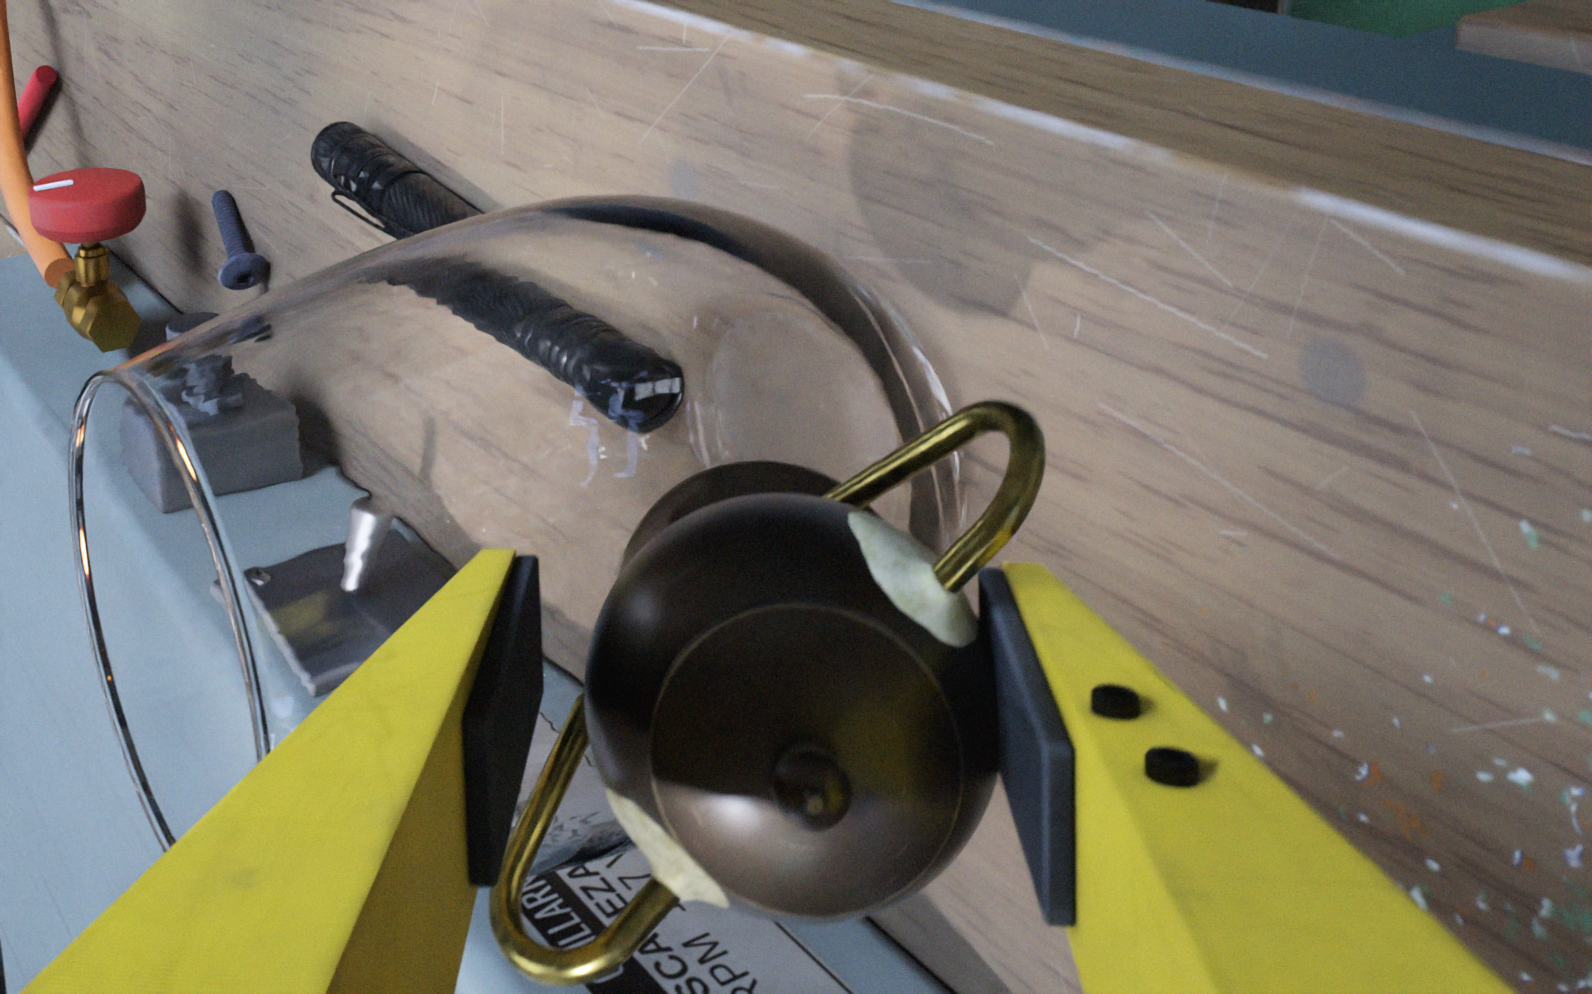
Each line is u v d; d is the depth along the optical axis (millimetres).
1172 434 220
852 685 126
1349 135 217
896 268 260
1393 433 193
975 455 252
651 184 314
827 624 128
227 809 103
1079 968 115
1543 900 186
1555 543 179
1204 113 229
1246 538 213
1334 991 80
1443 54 250
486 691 127
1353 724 204
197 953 87
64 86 639
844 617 128
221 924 90
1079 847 114
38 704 538
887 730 126
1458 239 184
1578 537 177
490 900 145
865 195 264
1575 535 177
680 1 307
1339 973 81
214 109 505
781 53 276
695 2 305
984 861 264
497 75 357
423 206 368
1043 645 126
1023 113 234
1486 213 189
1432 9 735
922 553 140
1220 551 216
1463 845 194
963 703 132
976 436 144
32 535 508
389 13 396
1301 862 92
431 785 111
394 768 108
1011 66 255
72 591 476
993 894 263
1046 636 127
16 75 698
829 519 140
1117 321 225
